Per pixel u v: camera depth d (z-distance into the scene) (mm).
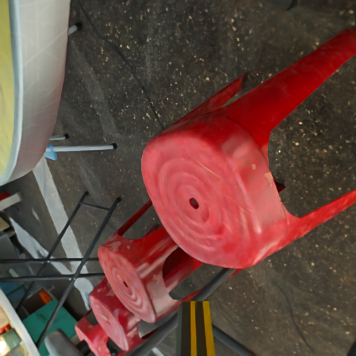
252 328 1494
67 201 2575
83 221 2510
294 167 966
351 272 984
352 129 803
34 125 203
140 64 1254
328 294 1085
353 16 700
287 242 590
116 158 1709
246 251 563
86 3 1328
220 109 573
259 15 844
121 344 1463
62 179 2437
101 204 2116
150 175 680
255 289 1352
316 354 1258
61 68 174
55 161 2378
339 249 979
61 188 2542
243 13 872
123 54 1301
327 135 854
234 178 508
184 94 1157
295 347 1331
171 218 692
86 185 2157
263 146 530
